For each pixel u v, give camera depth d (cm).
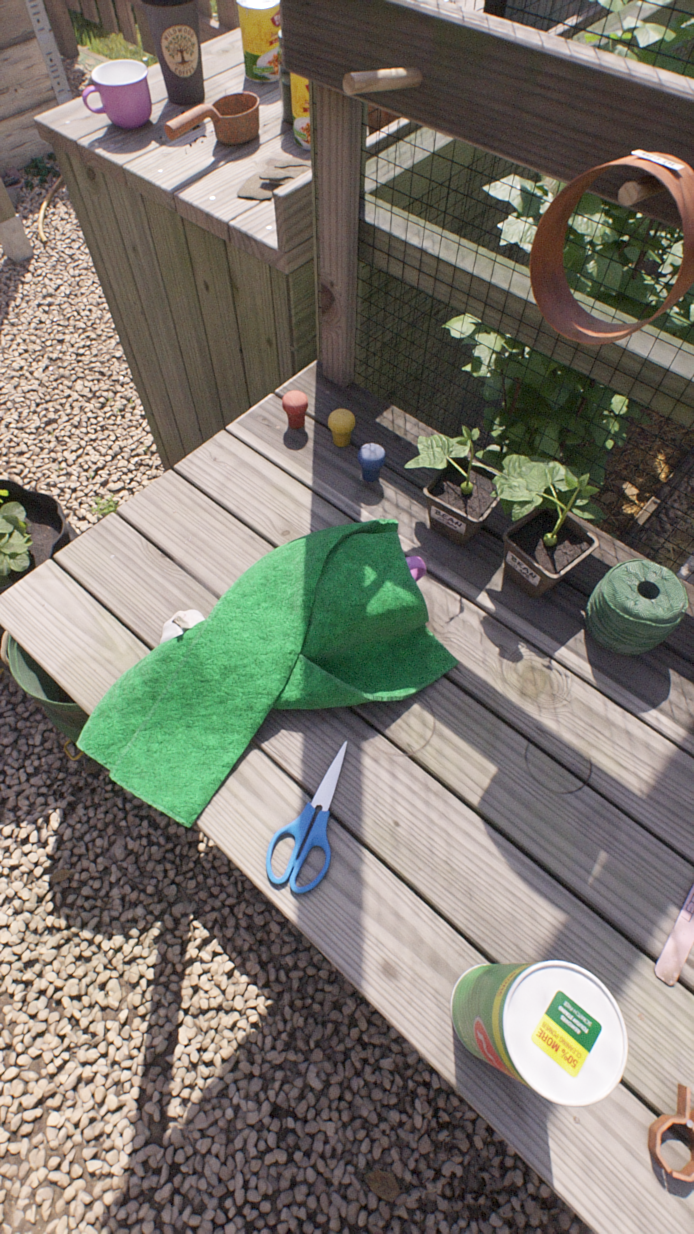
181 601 67.7
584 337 43.8
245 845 55.4
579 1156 44.8
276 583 62.0
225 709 58.9
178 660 58.7
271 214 93.4
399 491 74.9
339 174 61.6
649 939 51.4
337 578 59.6
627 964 50.6
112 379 203.4
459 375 159.2
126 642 65.4
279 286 95.6
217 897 128.8
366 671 63.0
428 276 67.4
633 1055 47.6
